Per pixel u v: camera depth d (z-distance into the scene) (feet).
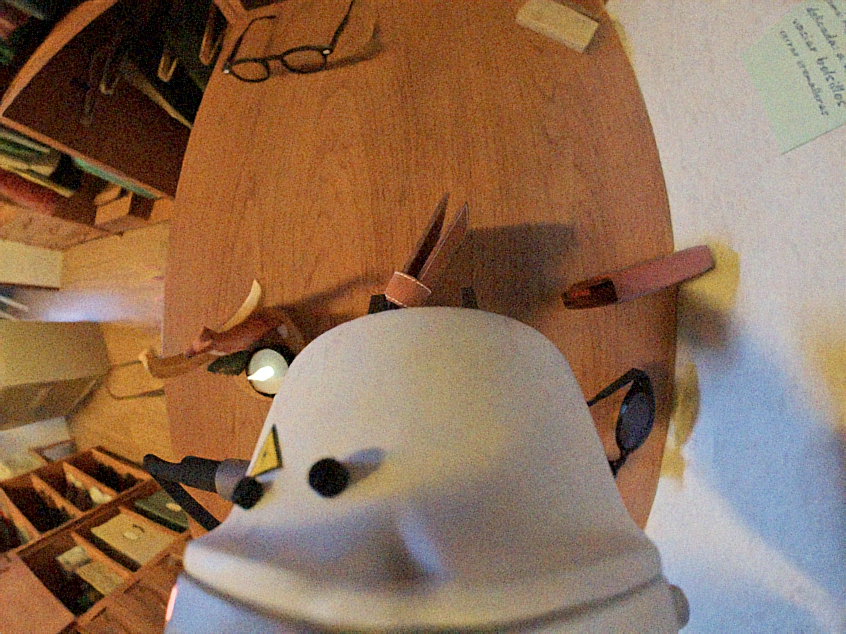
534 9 0.791
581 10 0.784
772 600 0.220
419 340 0.173
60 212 2.539
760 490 0.396
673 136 0.730
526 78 0.842
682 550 0.597
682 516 0.651
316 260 0.859
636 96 0.826
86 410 4.038
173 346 0.877
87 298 4.048
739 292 0.554
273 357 0.748
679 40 0.535
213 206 0.876
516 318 0.838
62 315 4.094
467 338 0.174
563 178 0.836
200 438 0.870
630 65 0.828
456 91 0.850
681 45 0.537
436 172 0.850
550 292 0.835
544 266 0.836
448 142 0.849
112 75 1.504
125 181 2.668
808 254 0.325
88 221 3.151
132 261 3.993
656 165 0.823
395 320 0.193
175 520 2.948
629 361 0.824
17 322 2.179
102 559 1.681
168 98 1.575
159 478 0.199
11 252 2.663
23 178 1.608
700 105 0.565
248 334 0.694
